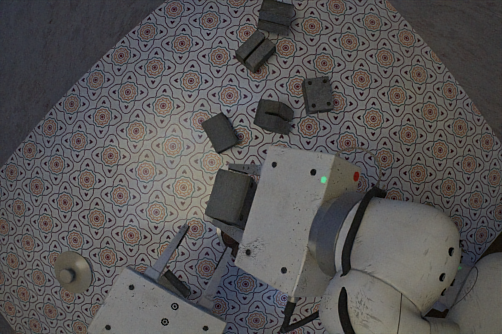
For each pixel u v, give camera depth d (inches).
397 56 27.47
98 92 27.61
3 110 21.95
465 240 26.88
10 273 27.15
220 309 26.92
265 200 14.07
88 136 27.49
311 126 27.34
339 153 27.06
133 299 13.97
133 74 27.62
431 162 27.15
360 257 9.29
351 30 27.58
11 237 27.27
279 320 26.84
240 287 26.97
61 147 27.49
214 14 27.72
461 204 26.99
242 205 17.27
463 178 27.07
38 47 20.16
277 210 13.43
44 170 27.44
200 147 27.37
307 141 27.30
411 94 27.35
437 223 8.81
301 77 27.48
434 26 24.81
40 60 21.41
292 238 12.47
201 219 27.18
